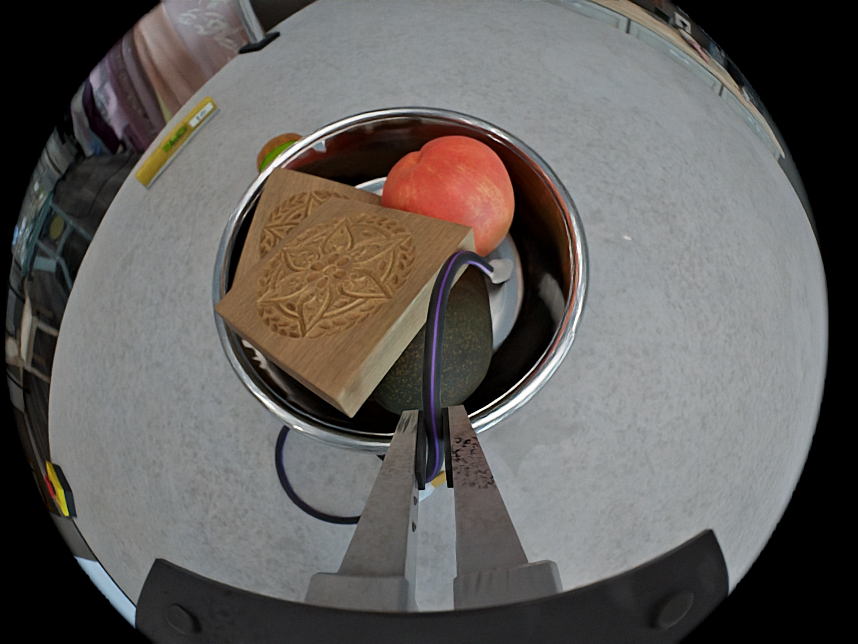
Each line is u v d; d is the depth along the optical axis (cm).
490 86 32.0
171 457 24.0
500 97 31.3
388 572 5.6
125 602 30.9
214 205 30.8
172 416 25.1
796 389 18.3
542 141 29.1
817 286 19.6
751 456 18.5
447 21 38.0
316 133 22.9
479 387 20.2
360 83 33.9
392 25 38.7
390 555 6.1
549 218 21.0
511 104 30.9
